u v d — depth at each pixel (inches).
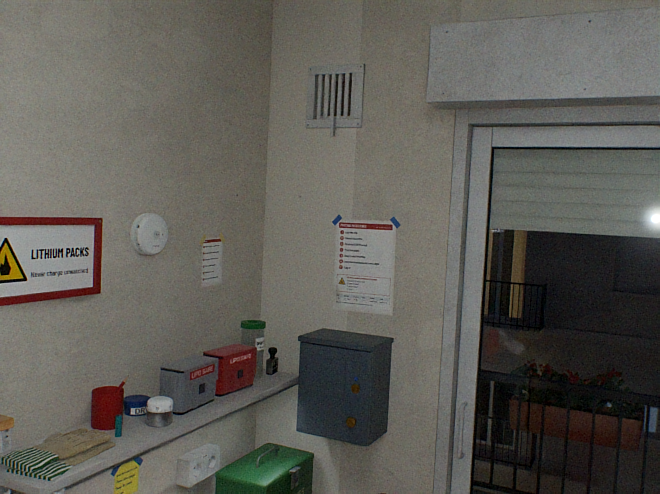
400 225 80.12
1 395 53.93
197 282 76.36
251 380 76.27
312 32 84.45
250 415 88.89
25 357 55.77
